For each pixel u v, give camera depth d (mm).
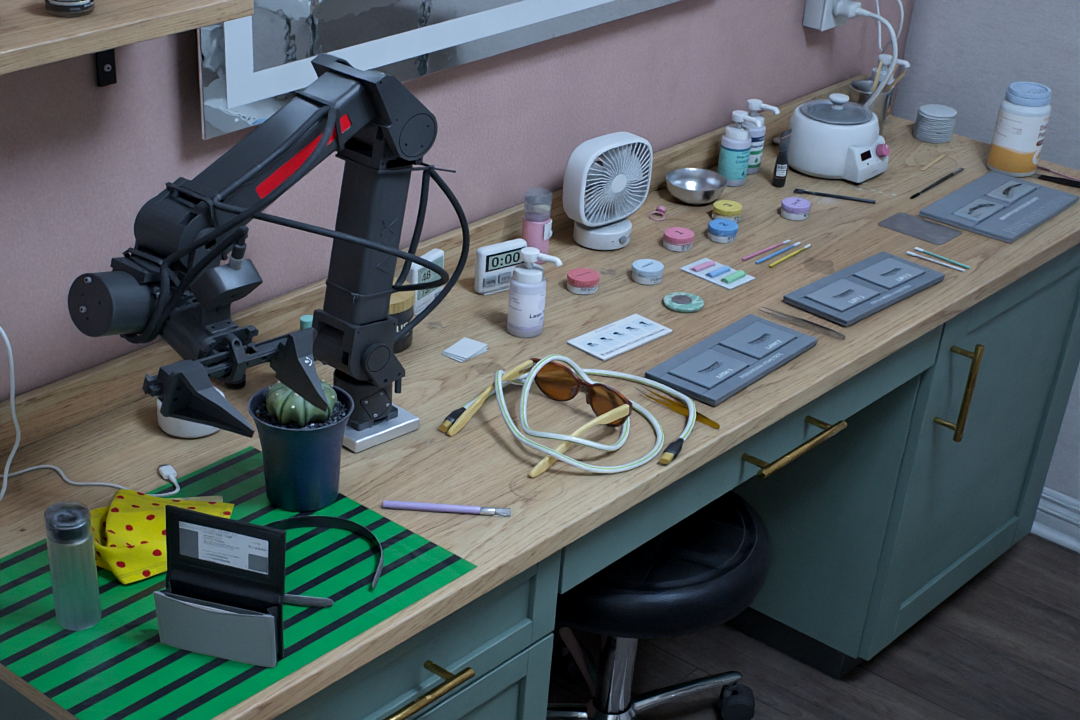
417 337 2054
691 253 2307
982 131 2881
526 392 1883
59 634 1523
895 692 2688
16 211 1680
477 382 1966
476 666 1748
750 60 2562
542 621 1810
